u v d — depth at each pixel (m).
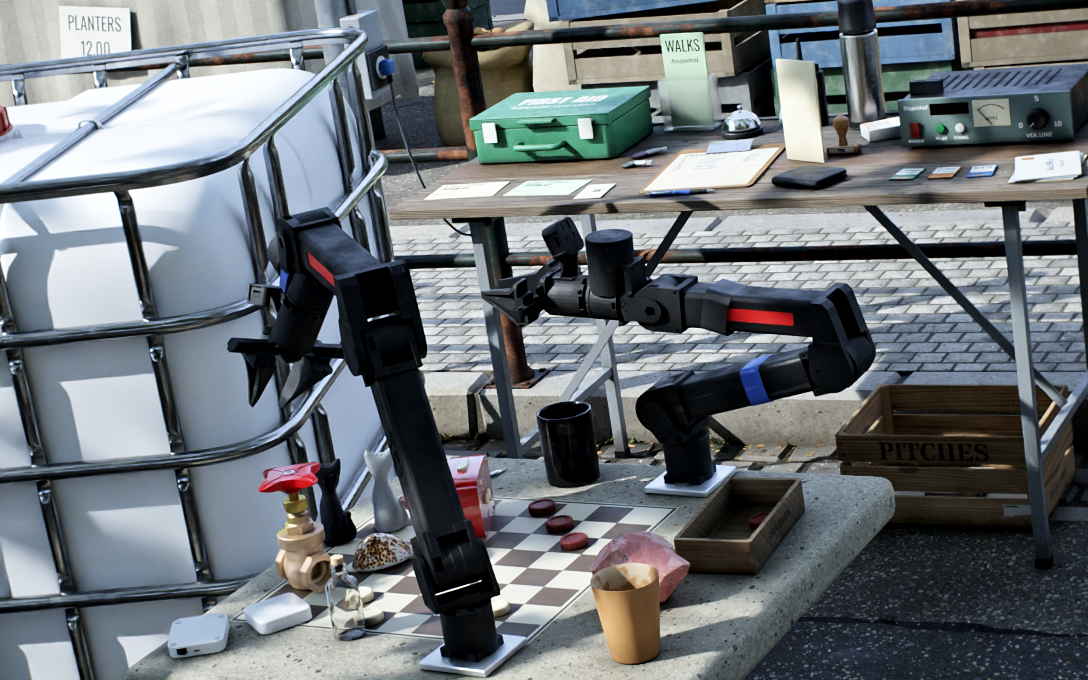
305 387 3.084
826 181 4.498
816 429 5.379
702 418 3.196
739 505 3.081
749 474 3.202
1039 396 4.955
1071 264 5.980
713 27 5.221
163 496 3.652
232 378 3.611
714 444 5.481
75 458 3.653
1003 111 4.566
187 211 3.555
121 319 3.568
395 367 2.761
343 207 4.044
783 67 4.674
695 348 5.782
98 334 3.543
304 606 2.951
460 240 7.090
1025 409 4.478
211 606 3.683
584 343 5.950
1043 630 4.322
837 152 4.711
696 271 6.412
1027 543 4.695
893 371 5.420
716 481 3.170
